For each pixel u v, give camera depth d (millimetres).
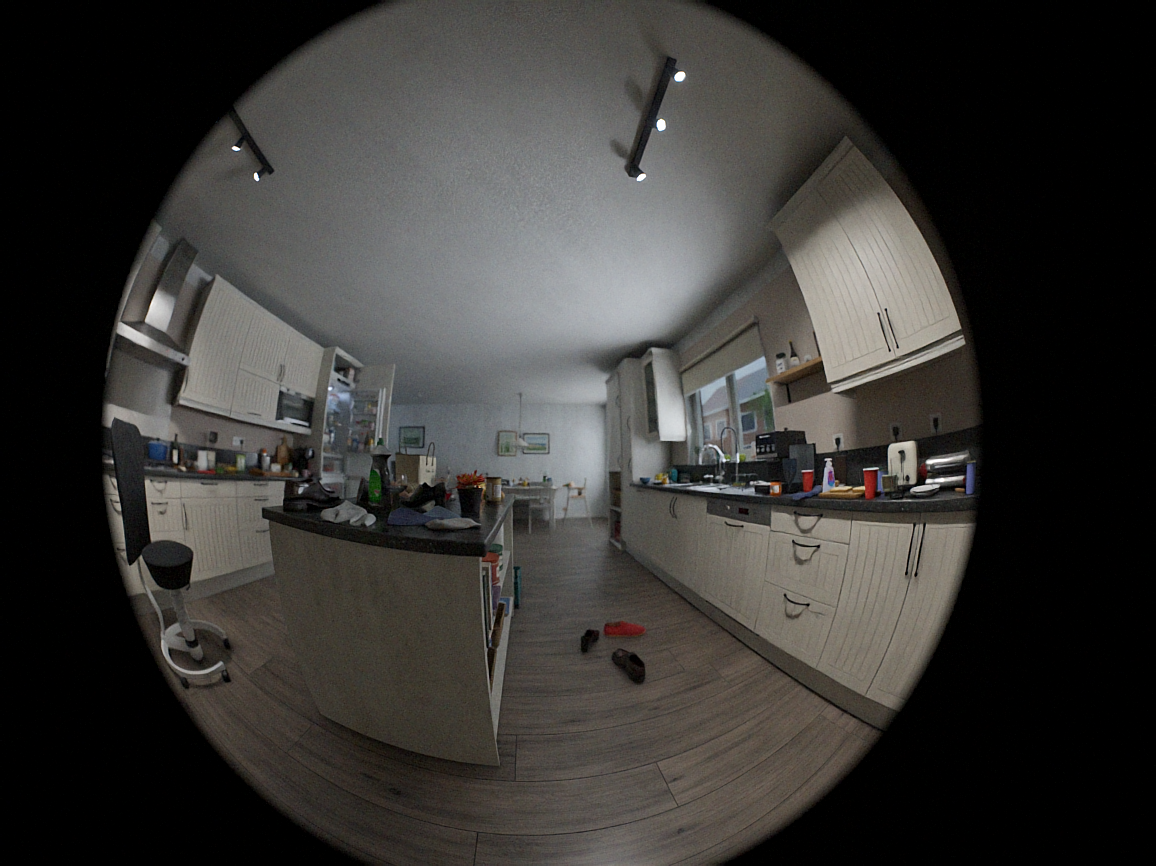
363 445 2902
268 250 973
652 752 512
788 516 887
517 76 458
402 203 1103
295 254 1158
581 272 1890
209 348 863
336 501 829
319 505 732
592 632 1385
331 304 1915
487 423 6143
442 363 3710
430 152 810
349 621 554
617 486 3794
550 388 5038
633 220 1318
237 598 838
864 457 712
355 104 369
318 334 2380
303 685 564
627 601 1911
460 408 6151
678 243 1441
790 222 759
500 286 2071
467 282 1985
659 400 2857
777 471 1175
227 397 1151
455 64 347
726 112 423
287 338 1857
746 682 713
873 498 434
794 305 1172
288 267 1245
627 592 2081
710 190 942
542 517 5947
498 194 1163
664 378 2892
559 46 299
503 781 430
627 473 3281
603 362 3735
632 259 1687
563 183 1094
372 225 1202
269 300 1498
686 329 2614
